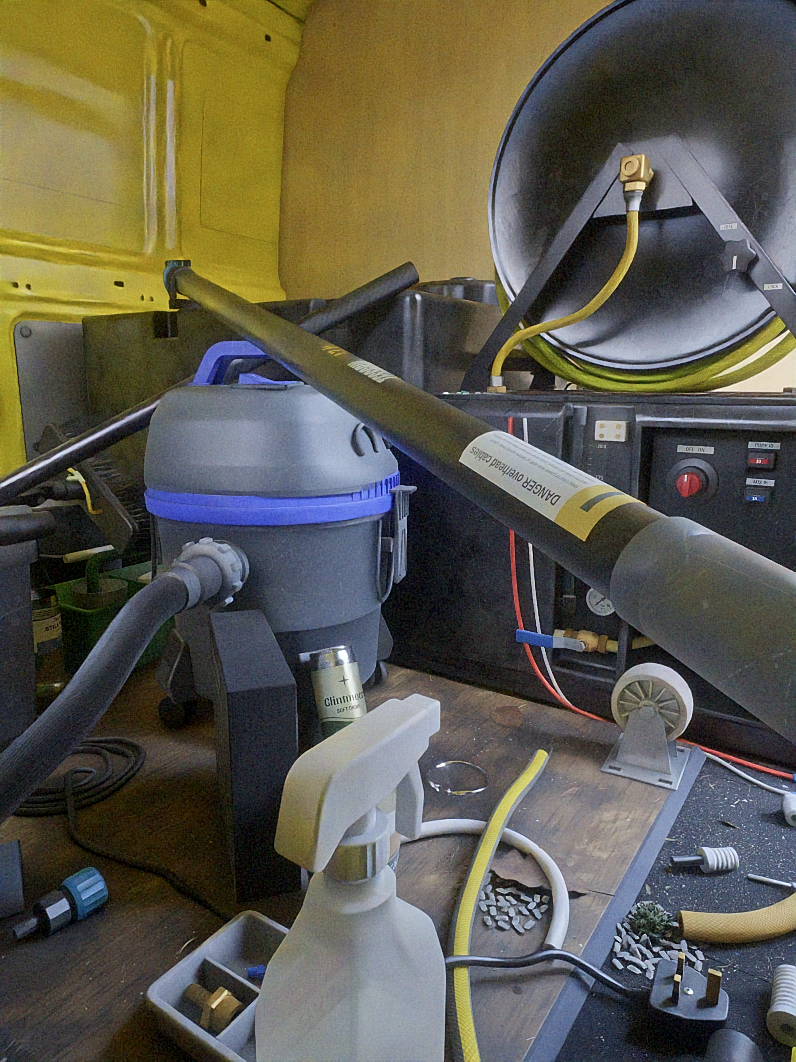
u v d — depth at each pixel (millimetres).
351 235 1871
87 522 1220
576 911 593
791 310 831
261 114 1863
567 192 990
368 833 329
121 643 596
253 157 1876
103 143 1538
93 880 584
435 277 1756
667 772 795
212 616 738
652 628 266
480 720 926
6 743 866
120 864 650
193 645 862
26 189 1427
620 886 623
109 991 515
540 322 1045
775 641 220
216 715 721
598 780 788
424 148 1715
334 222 1894
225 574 747
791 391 872
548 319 1039
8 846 608
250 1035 472
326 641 846
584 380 1031
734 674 232
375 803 329
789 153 844
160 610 645
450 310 1075
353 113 1808
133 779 788
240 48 1751
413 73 1699
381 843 328
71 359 1533
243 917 544
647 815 724
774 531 830
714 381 982
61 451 931
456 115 1657
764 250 875
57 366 1509
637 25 912
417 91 1701
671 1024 483
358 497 813
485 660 1031
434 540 1046
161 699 985
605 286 908
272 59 1827
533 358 1153
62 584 1146
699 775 820
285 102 1919
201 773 800
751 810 754
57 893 570
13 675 860
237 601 808
